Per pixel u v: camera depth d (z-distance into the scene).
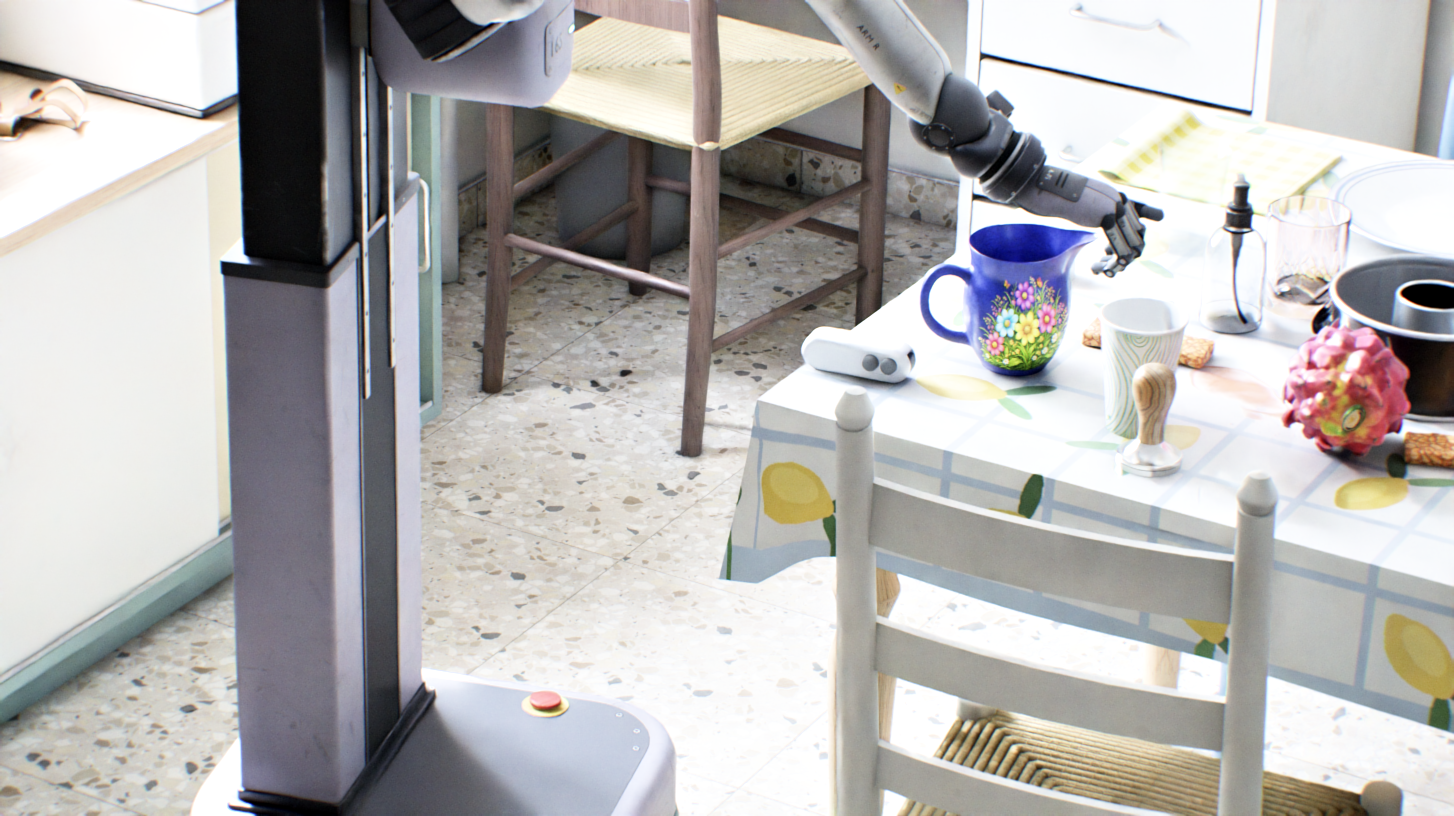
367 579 3.772
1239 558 2.942
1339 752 4.444
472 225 5.773
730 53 5.193
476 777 3.868
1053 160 4.990
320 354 3.574
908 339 3.620
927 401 3.497
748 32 5.268
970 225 5.095
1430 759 4.435
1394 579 3.224
